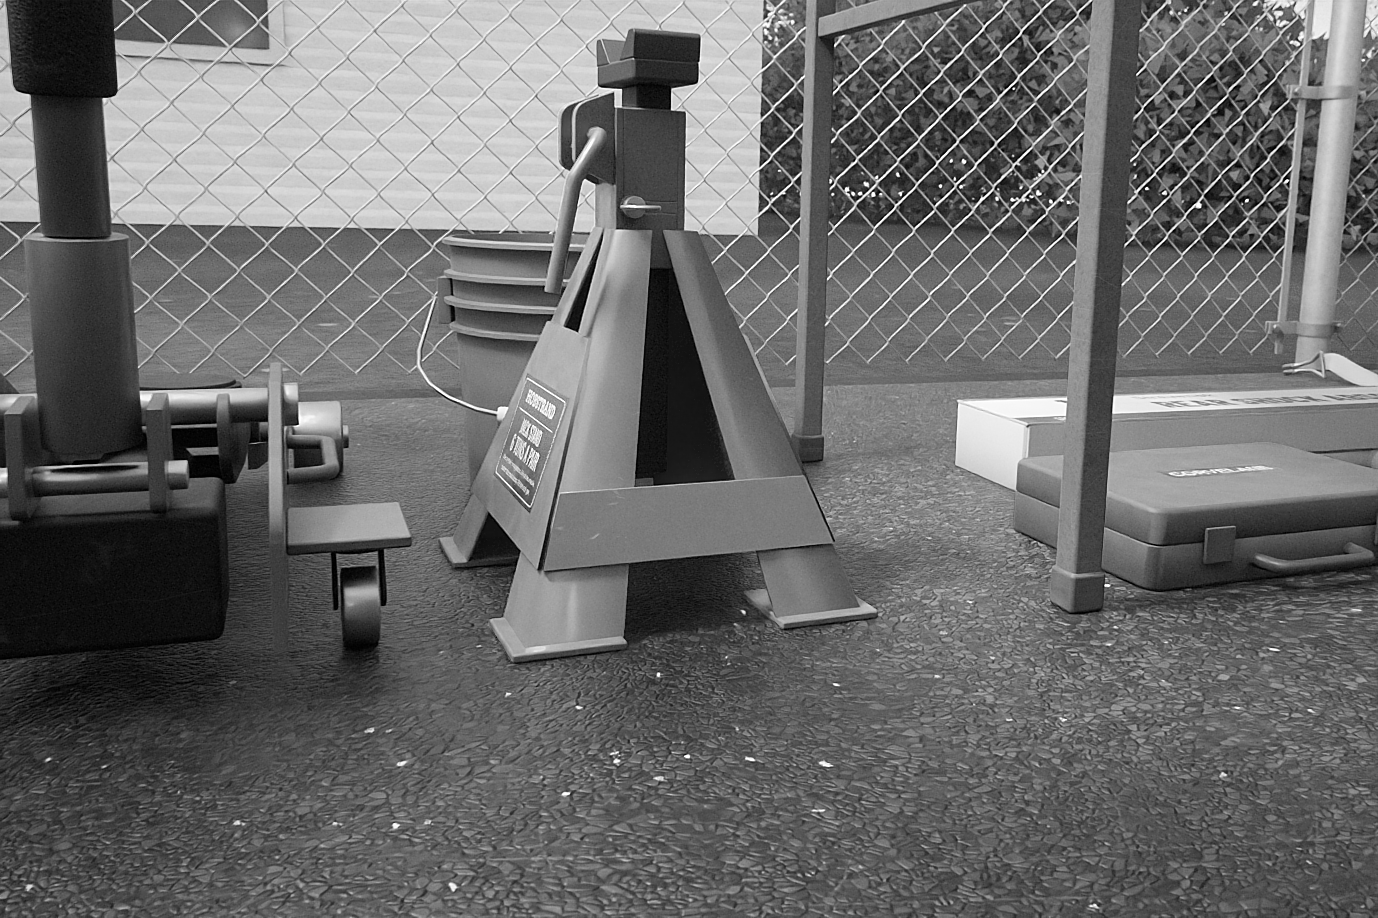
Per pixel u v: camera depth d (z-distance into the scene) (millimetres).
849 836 589
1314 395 1518
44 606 674
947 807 620
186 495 722
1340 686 794
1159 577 971
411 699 728
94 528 677
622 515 840
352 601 787
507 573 969
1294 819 619
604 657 803
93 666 762
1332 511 1033
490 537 1044
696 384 1042
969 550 1073
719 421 885
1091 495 906
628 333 872
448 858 559
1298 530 1021
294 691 734
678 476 1086
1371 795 647
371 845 568
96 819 583
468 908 521
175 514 691
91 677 745
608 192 899
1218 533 980
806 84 1348
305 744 666
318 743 668
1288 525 1015
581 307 964
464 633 838
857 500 1236
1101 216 871
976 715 731
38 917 505
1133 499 992
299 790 616
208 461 951
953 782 647
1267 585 1001
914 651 831
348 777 631
